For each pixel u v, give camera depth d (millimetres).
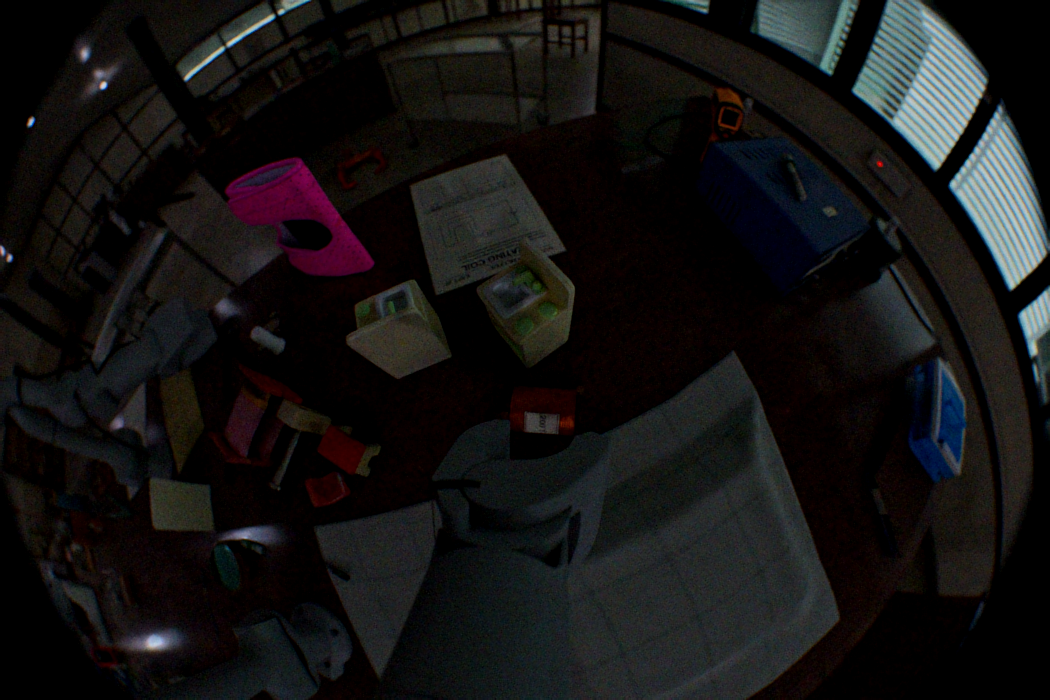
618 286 428
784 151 385
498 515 119
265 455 337
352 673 226
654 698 170
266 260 1813
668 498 288
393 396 390
